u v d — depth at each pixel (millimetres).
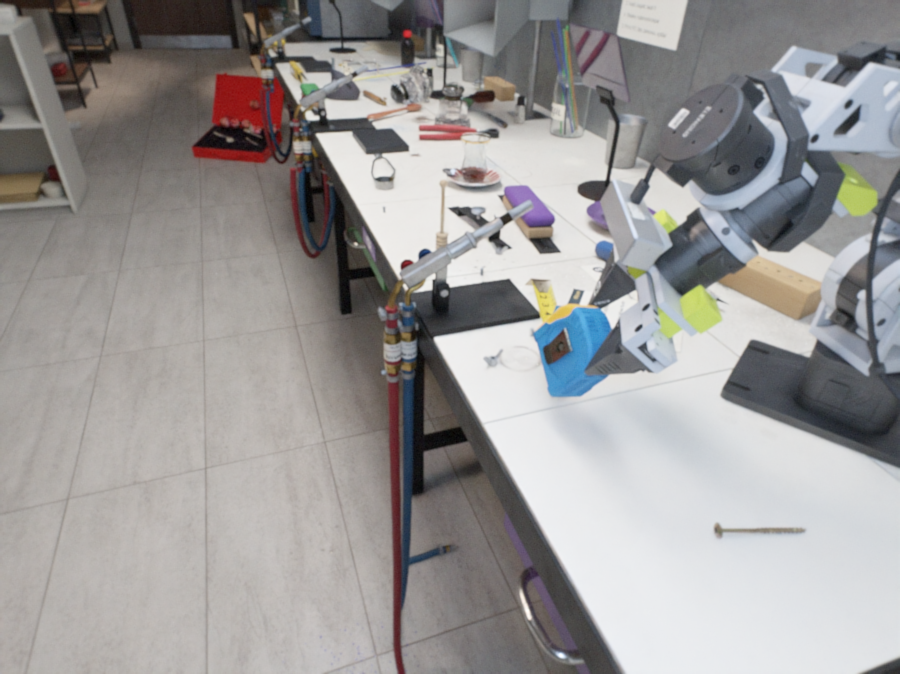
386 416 1749
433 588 1295
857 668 408
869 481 549
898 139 411
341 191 1160
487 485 1541
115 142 3806
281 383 1860
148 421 1701
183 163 3533
